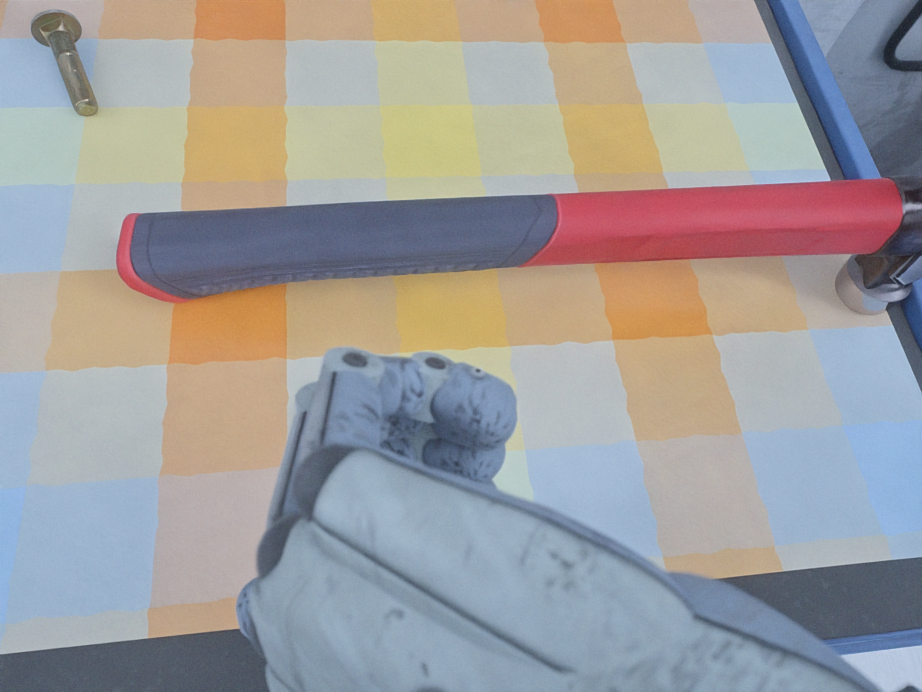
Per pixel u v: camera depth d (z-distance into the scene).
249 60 0.375
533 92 0.385
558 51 0.402
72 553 0.258
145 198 0.329
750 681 0.081
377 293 0.319
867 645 0.296
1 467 0.269
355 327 0.310
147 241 0.275
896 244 0.286
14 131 0.339
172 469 0.275
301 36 0.386
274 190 0.339
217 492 0.273
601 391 0.308
